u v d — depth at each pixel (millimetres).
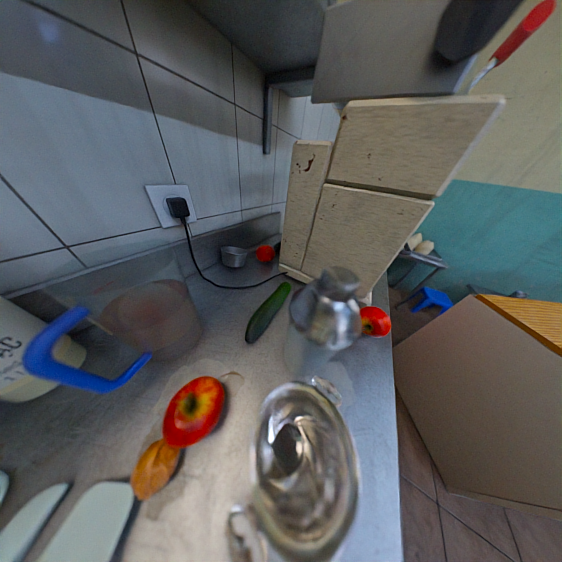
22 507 123
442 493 631
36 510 118
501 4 111
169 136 259
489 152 1049
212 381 178
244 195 472
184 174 304
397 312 1532
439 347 740
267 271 466
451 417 659
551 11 169
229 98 316
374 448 180
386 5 147
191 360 237
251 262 499
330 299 132
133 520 126
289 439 165
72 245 216
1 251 169
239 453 166
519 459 467
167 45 212
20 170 160
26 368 99
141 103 216
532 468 441
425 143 176
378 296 426
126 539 119
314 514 120
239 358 248
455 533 554
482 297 603
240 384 219
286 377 233
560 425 406
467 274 1460
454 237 1378
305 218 312
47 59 147
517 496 460
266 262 509
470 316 634
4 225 165
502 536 555
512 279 1305
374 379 245
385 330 274
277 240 676
